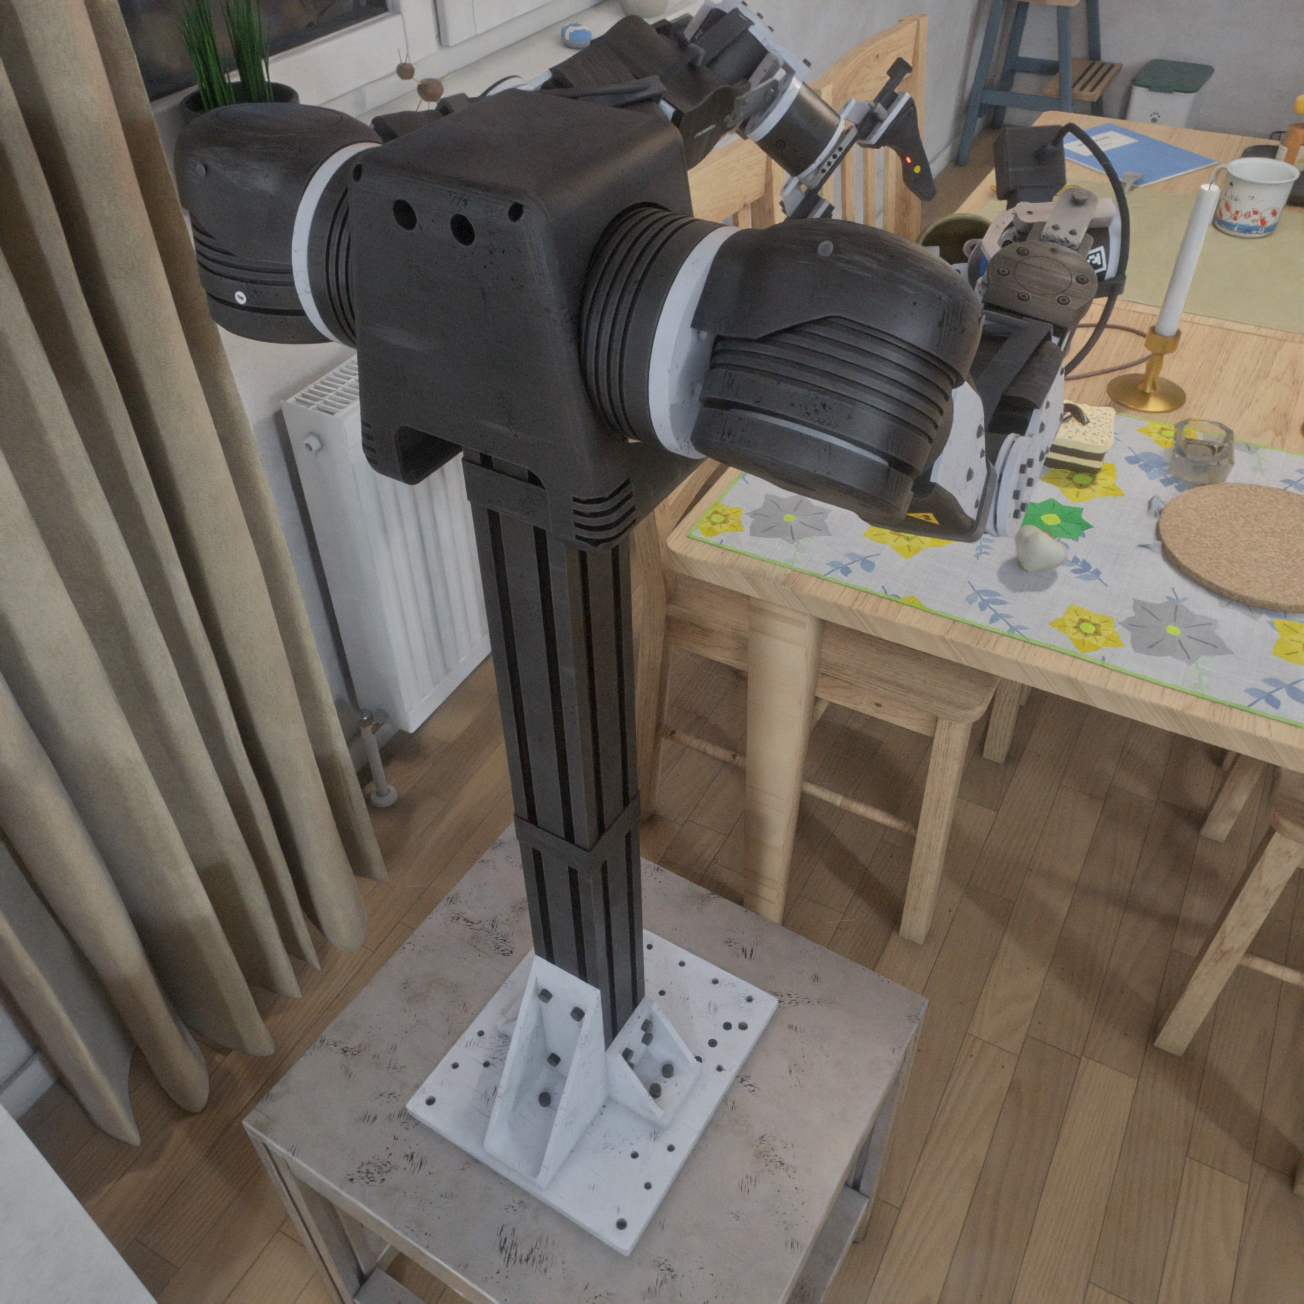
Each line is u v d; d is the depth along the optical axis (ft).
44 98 2.881
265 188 1.804
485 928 3.663
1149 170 5.899
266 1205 4.579
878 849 5.819
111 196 2.998
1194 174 5.883
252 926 4.703
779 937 3.624
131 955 4.015
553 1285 2.894
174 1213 4.564
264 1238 4.489
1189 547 3.562
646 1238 2.972
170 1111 4.868
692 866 5.755
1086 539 3.659
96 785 3.717
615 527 1.761
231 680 4.212
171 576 3.668
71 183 3.023
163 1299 4.338
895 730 6.424
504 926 3.668
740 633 4.796
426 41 5.498
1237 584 3.427
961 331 1.480
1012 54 12.916
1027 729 6.418
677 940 3.621
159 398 3.395
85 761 3.641
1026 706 6.550
